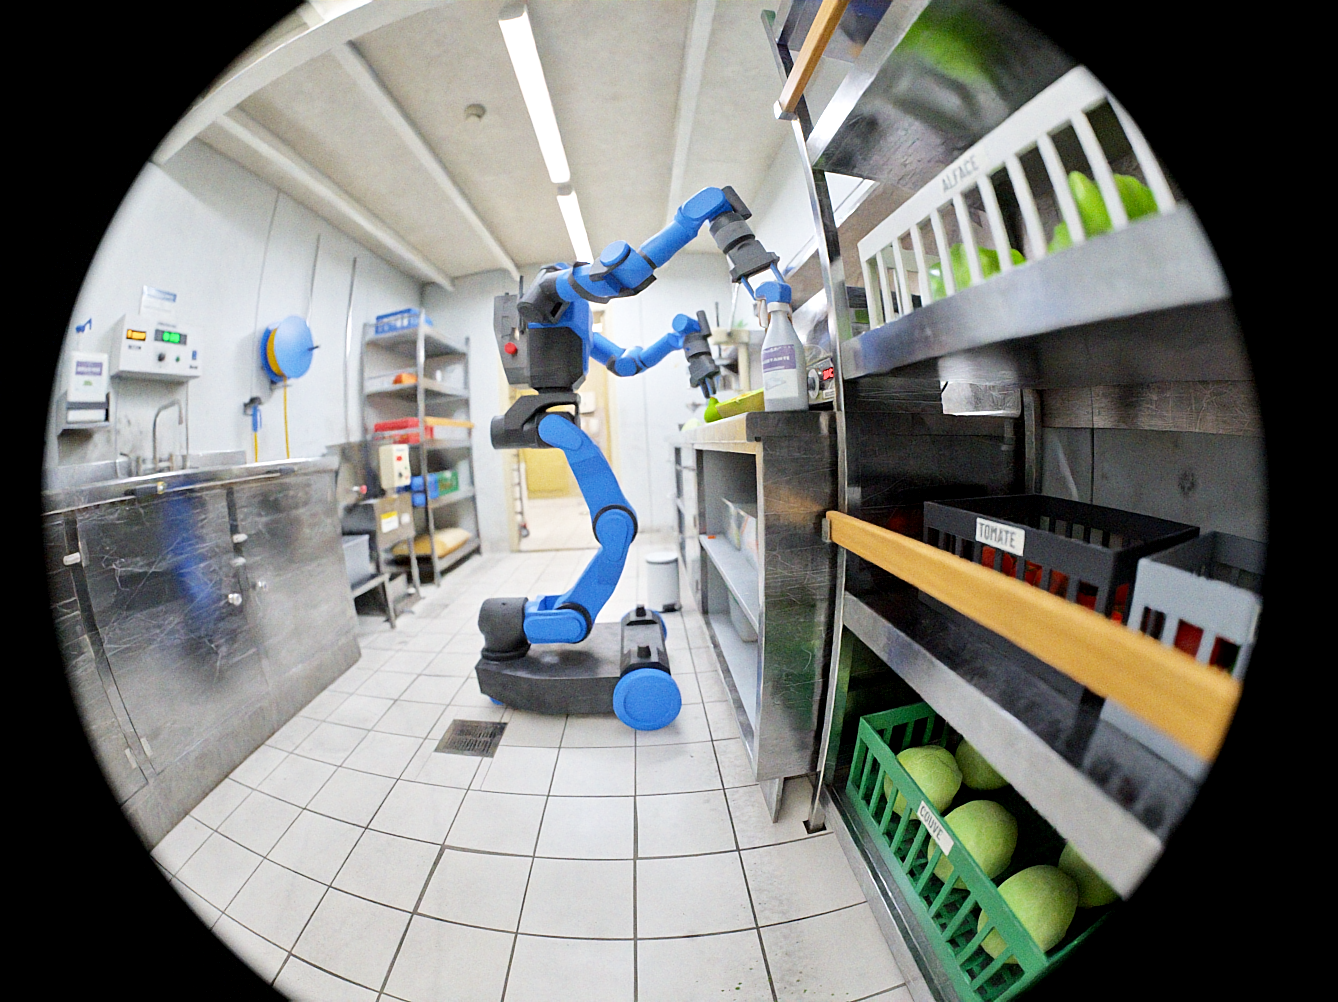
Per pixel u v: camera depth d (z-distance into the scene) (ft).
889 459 2.443
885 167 1.942
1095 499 1.848
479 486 12.204
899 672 1.728
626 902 2.125
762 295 2.548
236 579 3.165
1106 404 1.672
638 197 8.161
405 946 1.483
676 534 9.286
